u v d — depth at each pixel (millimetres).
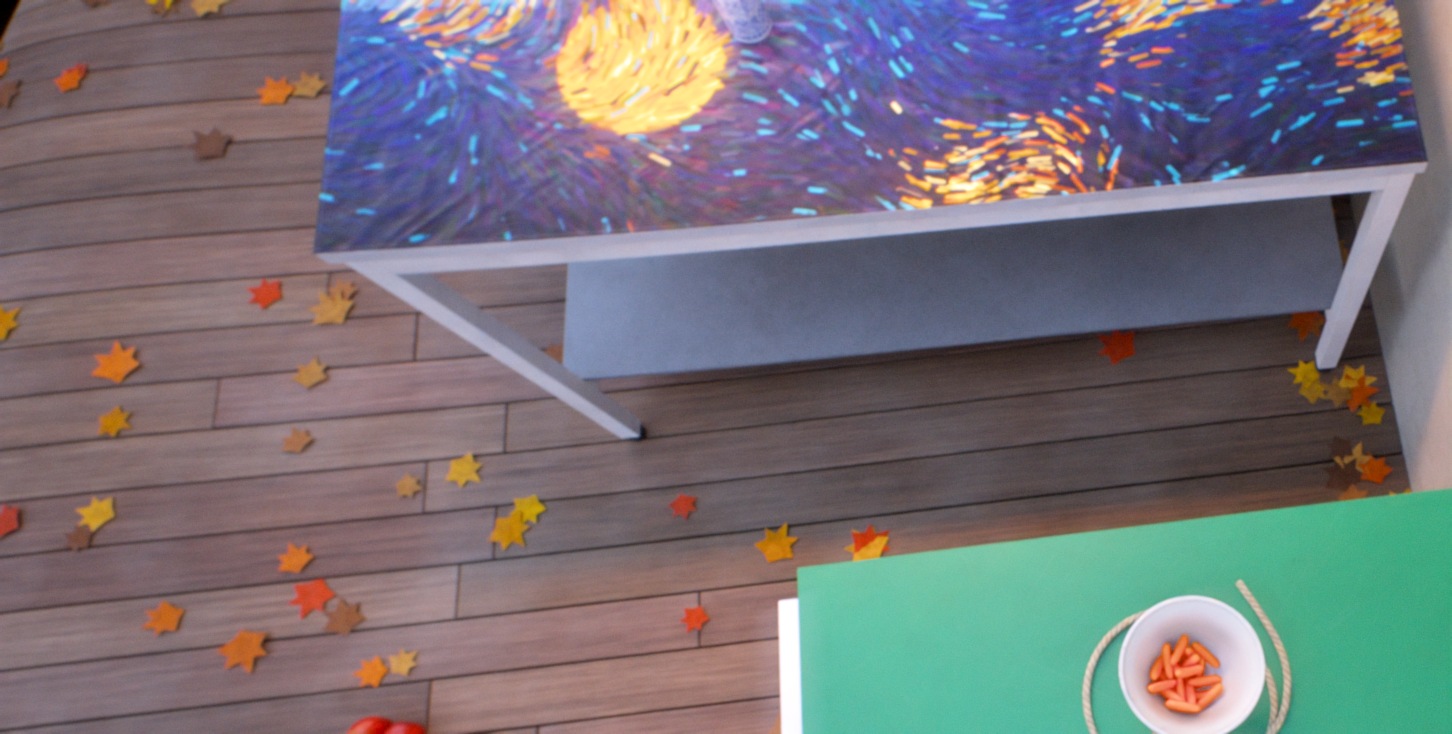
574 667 2003
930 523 2094
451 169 1425
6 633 2013
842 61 1486
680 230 1405
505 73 1471
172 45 2411
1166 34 1505
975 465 2131
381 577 2052
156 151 2329
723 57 1485
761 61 1484
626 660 2008
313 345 2197
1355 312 1918
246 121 2355
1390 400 2182
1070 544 1296
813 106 1463
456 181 1419
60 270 2241
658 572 2060
